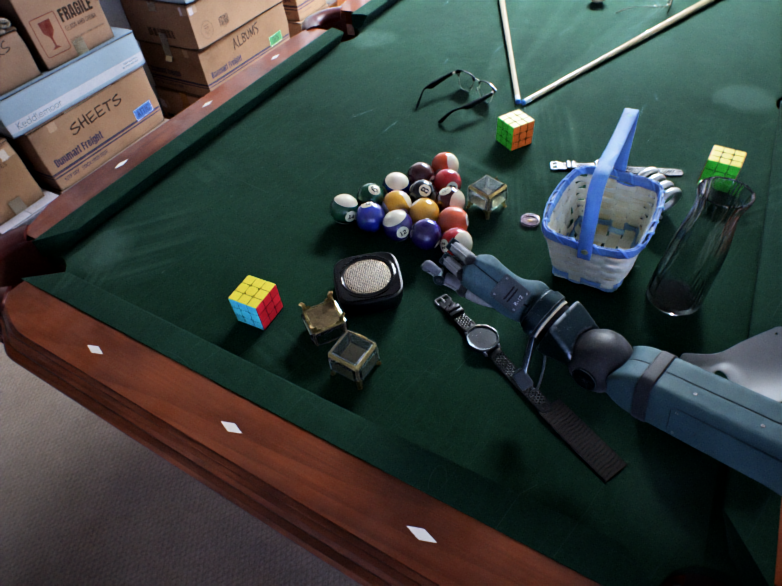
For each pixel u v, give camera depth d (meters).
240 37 2.492
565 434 0.670
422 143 1.156
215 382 0.725
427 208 0.921
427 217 0.923
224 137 1.248
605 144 1.097
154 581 1.307
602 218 0.896
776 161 0.948
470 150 1.122
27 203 1.929
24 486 1.508
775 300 0.737
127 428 0.708
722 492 0.609
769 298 0.741
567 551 0.544
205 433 0.673
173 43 2.340
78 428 1.624
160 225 1.040
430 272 0.680
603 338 0.596
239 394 0.707
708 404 0.512
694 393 0.524
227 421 0.683
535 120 1.181
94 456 1.554
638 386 0.550
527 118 1.085
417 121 1.220
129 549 1.364
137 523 1.409
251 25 2.524
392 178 0.985
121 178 1.091
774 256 0.794
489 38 1.496
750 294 0.800
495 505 0.582
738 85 1.213
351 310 0.818
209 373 0.735
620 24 1.489
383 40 1.548
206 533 1.376
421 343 0.791
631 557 0.536
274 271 0.923
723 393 0.517
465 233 0.869
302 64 1.412
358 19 1.609
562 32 1.484
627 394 0.570
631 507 0.607
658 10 1.533
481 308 0.827
